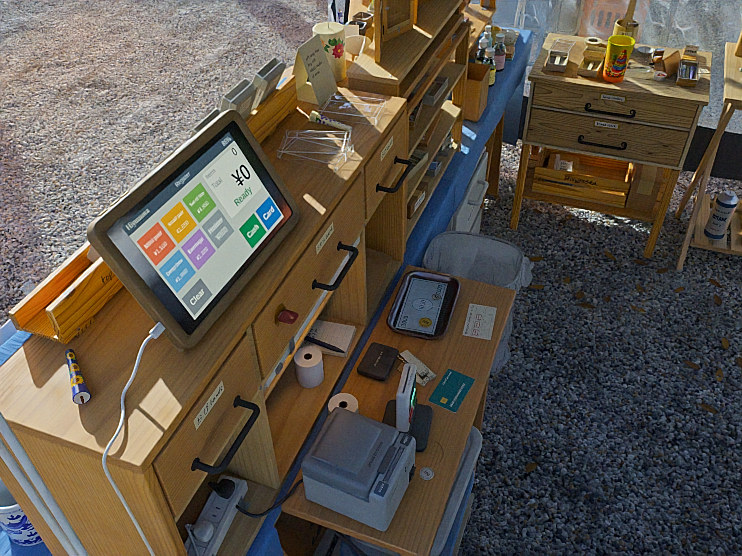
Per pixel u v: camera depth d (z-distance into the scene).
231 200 0.881
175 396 0.755
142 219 0.770
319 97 1.241
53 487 0.815
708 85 2.209
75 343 0.816
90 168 3.131
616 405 2.089
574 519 1.834
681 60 2.256
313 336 1.331
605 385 2.167
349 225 1.114
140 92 3.654
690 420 2.066
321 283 1.019
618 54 2.167
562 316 2.374
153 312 0.764
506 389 2.138
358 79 1.335
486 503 1.856
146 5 4.611
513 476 1.915
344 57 1.365
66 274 0.868
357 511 1.019
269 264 0.918
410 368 1.103
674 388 2.136
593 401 2.104
